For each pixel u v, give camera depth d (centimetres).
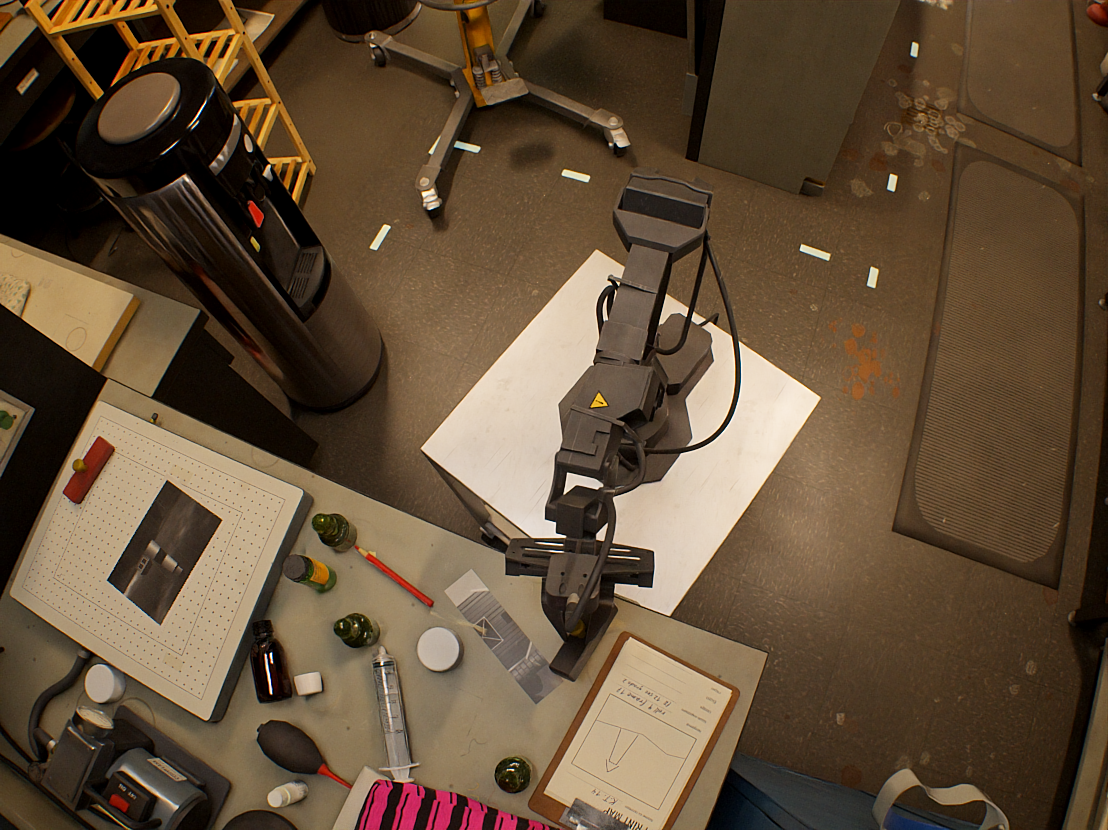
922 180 212.2
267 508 84.1
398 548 85.7
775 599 169.3
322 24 246.9
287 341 149.3
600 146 218.2
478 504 143.6
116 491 85.3
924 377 187.9
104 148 93.9
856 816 76.4
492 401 111.0
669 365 106.4
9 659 80.8
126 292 112.9
